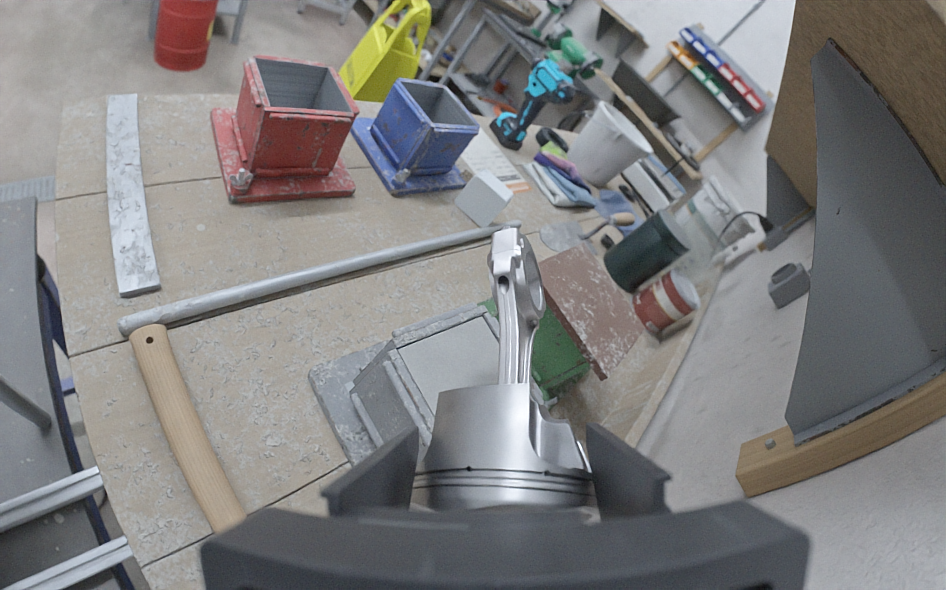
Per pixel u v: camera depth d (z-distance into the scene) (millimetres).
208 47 1541
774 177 984
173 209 329
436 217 570
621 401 561
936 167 117
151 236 300
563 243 747
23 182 767
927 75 83
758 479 213
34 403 195
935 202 129
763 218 974
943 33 59
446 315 324
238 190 369
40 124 879
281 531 52
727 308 775
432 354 291
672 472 335
